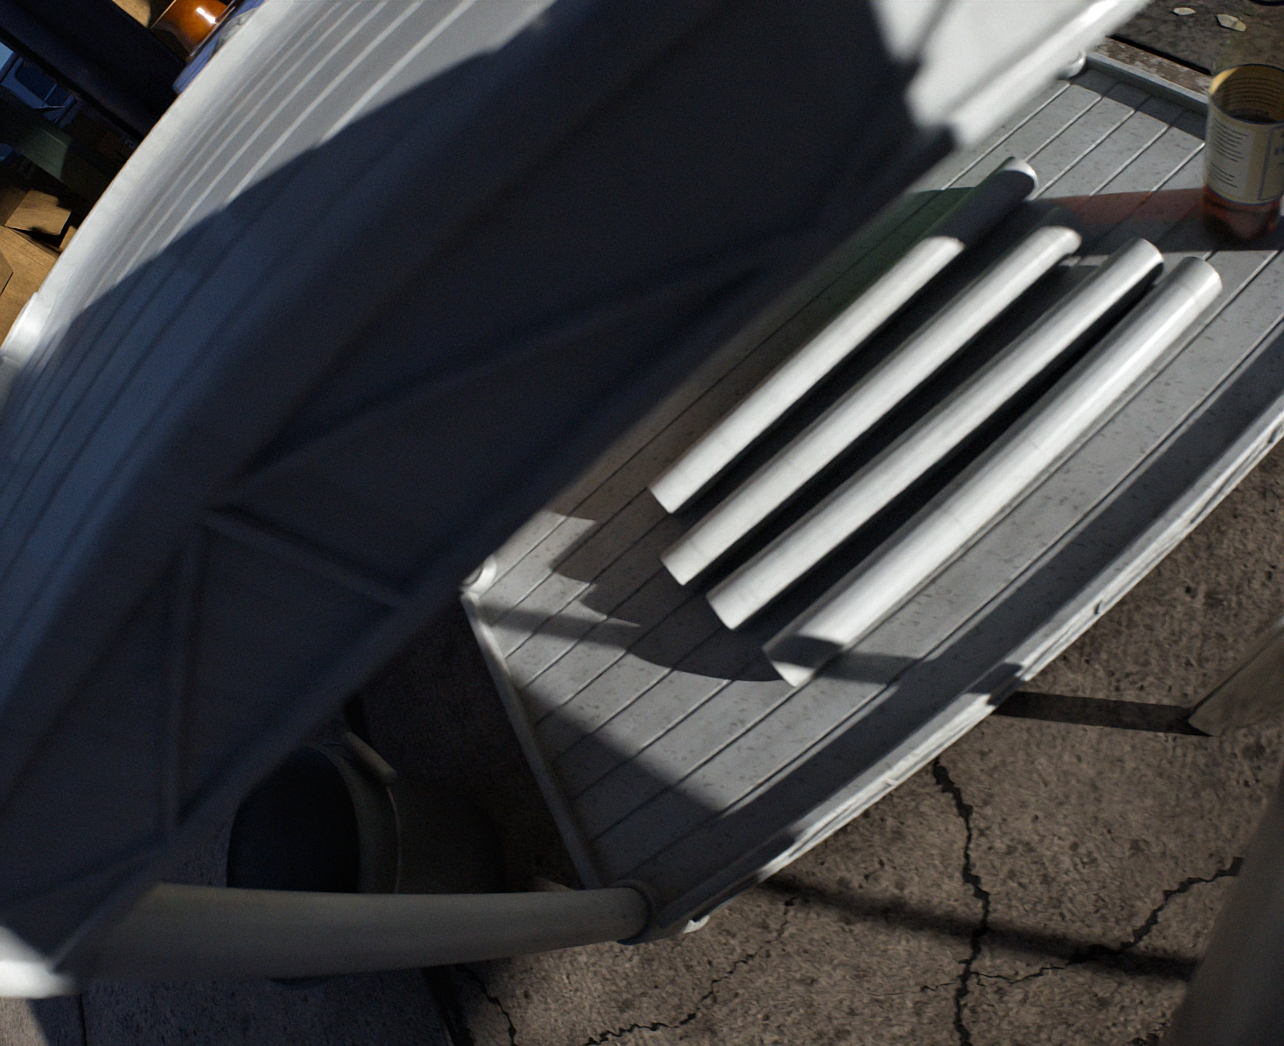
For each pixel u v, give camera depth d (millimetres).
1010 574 450
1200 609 443
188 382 85
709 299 114
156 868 143
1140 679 450
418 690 809
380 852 516
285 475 99
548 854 642
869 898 490
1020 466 441
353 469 104
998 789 475
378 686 847
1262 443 393
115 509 85
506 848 667
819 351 555
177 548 93
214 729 127
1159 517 399
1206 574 448
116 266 243
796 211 108
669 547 562
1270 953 110
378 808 543
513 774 697
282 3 317
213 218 170
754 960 513
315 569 109
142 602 100
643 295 104
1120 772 434
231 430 85
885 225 613
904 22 91
